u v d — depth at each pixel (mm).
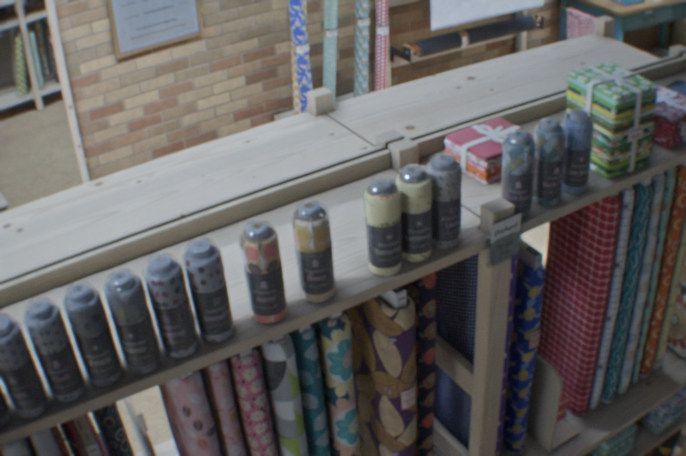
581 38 2073
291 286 1219
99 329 1001
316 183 1432
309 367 1335
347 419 1434
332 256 1162
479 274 1369
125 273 1007
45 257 1319
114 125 4218
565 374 1920
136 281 1015
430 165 1224
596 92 1390
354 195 1432
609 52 1982
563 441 1866
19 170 3998
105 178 1544
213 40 4307
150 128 4345
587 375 1860
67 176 4172
